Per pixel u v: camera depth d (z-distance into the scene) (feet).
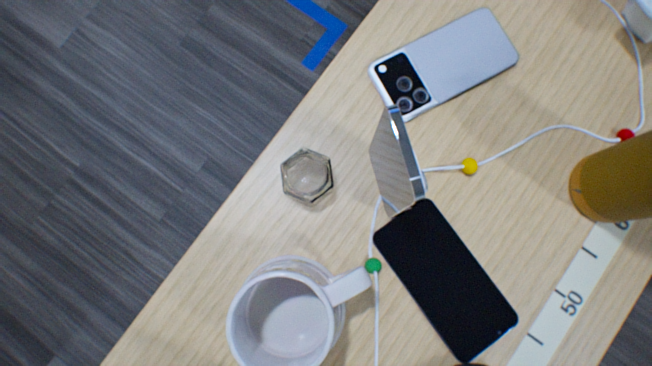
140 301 4.347
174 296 1.409
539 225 1.436
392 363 1.372
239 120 4.635
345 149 1.482
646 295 4.317
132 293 4.360
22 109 4.674
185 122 4.636
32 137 4.624
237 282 1.415
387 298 1.403
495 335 1.352
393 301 1.401
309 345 1.357
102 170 4.561
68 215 4.489
